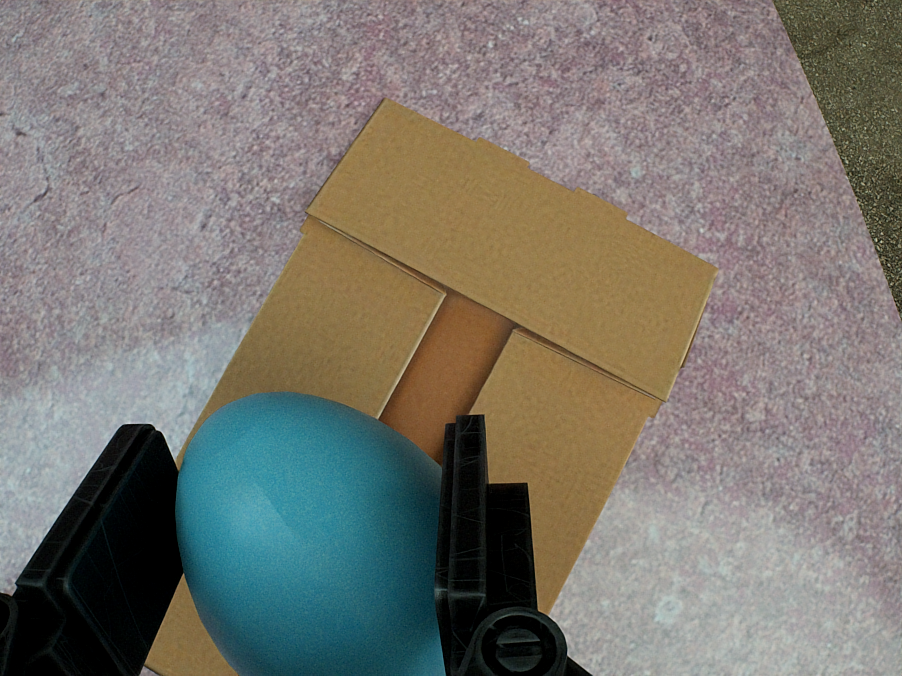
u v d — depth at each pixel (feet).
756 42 0.876
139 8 0.880
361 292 0.809
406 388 0.806
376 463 0.382
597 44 0.873
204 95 0.861
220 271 0.828
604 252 0.809
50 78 0.866
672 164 0.849
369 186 0.804
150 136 0.853
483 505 0.313
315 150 0.850
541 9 0.880
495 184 0.824
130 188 0.843
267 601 0.344
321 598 0.344
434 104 0.860
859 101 3.340
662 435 0.801
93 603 0.318
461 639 0.281
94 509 0.336
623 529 0.785
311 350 0.801
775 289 0.827
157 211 0.839
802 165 0.851
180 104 0.859
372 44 0.872
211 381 0.808
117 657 0.335
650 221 0.838
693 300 0.801
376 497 0.368
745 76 0.868
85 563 0.315
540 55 0.870
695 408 0.806
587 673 0.261
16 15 0.880
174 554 0.407
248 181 0.844
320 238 0.827
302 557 0.343
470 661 0.253
